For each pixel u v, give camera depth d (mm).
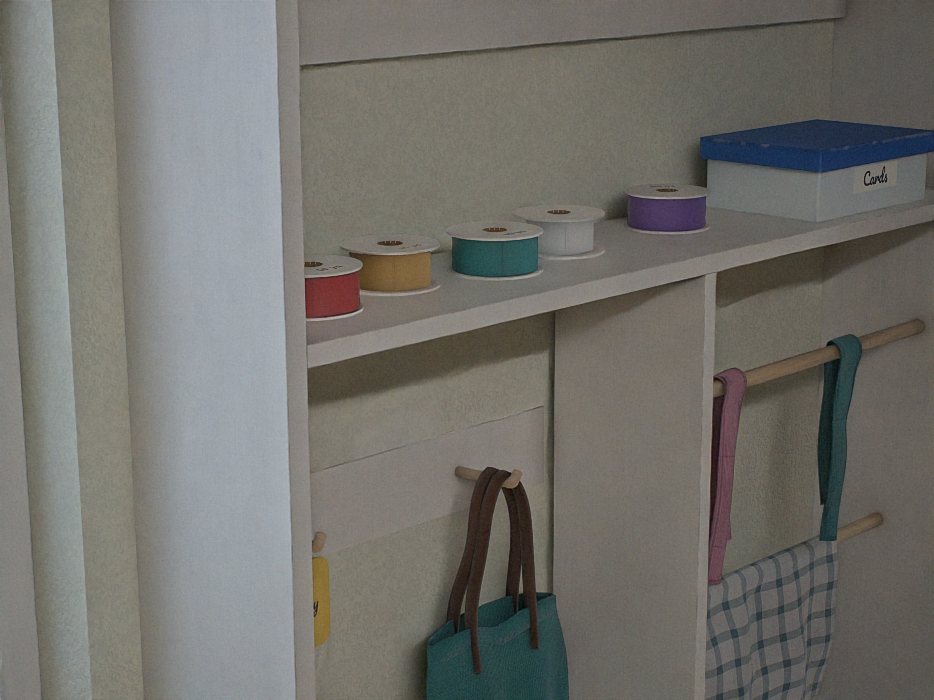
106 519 1483
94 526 1475
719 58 1956
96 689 1504
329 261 1457
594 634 1847
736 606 1968
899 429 2128
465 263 1571
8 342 1477
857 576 2206
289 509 1354
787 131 1941
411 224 1672
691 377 1701
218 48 1319
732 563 2130
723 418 1820
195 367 1406
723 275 2025
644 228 1775
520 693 1795
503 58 1722
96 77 1407
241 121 1314
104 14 1403
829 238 1802
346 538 1675
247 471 1382
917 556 2141
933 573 2130
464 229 1593
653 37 1873
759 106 2021
